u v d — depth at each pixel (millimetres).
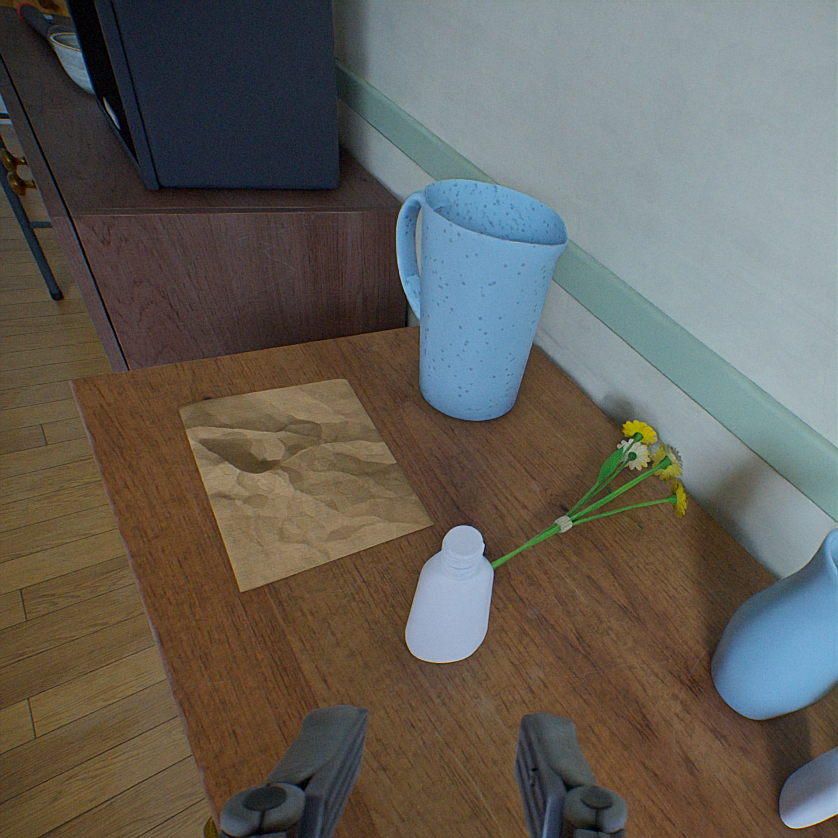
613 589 476
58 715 970
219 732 323
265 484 453
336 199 827
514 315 495
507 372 548
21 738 934
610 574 487
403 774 334
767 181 453
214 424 483
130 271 685
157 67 613
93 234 637
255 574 396
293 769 97
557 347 732
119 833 884
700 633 469
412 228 540
